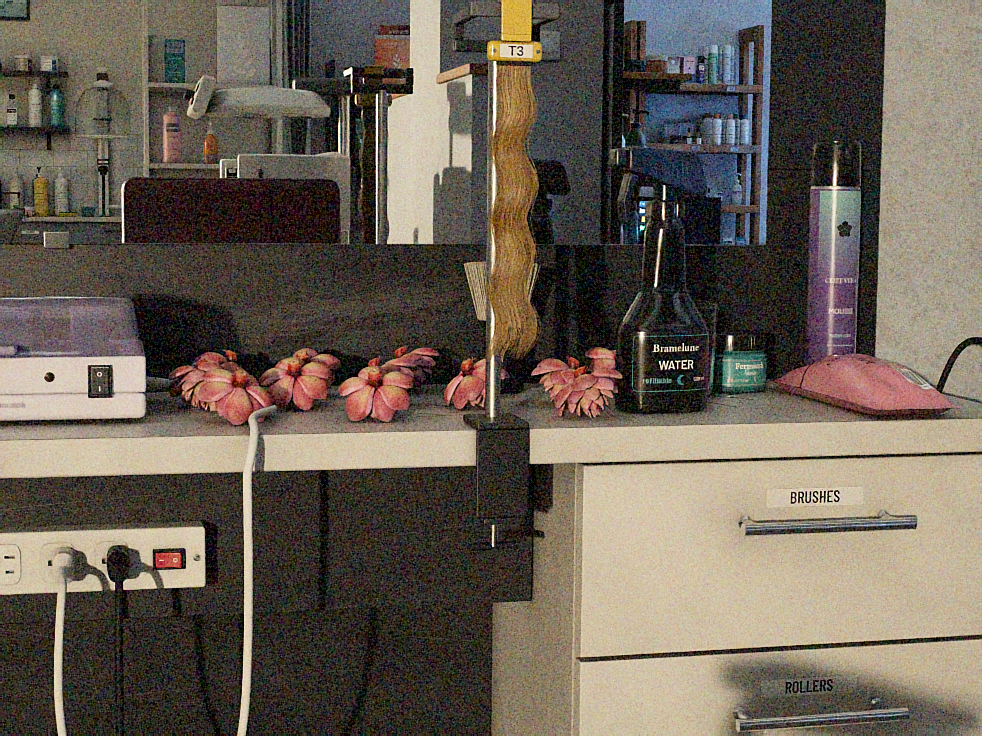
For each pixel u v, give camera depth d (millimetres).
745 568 1431
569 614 1431
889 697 1474
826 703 1461
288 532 1494
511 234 1321
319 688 1692
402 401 1396
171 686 1658
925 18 1795
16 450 1278
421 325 1677
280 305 1644
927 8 1794
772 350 1764
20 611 1448
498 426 1356
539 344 1707
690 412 1481
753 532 1389
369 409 1393
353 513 1506
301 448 1327
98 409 1365
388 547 1516
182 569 1445
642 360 1460
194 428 1351
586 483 1391
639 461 1414
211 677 1666
